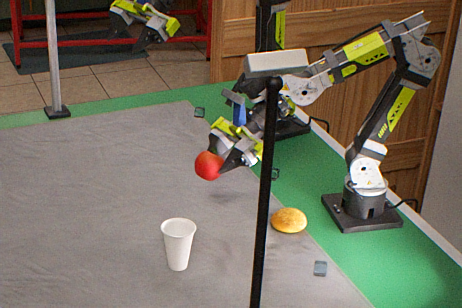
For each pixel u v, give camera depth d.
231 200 1.997
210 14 4.351
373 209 1.896
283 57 1.250
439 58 1.696
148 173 2.096
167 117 2.333
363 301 1.699
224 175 2.087
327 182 2.062
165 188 2.040
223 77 2.814
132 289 1.734
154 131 2.269
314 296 1.713
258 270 1.478
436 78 3.069
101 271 1.782
